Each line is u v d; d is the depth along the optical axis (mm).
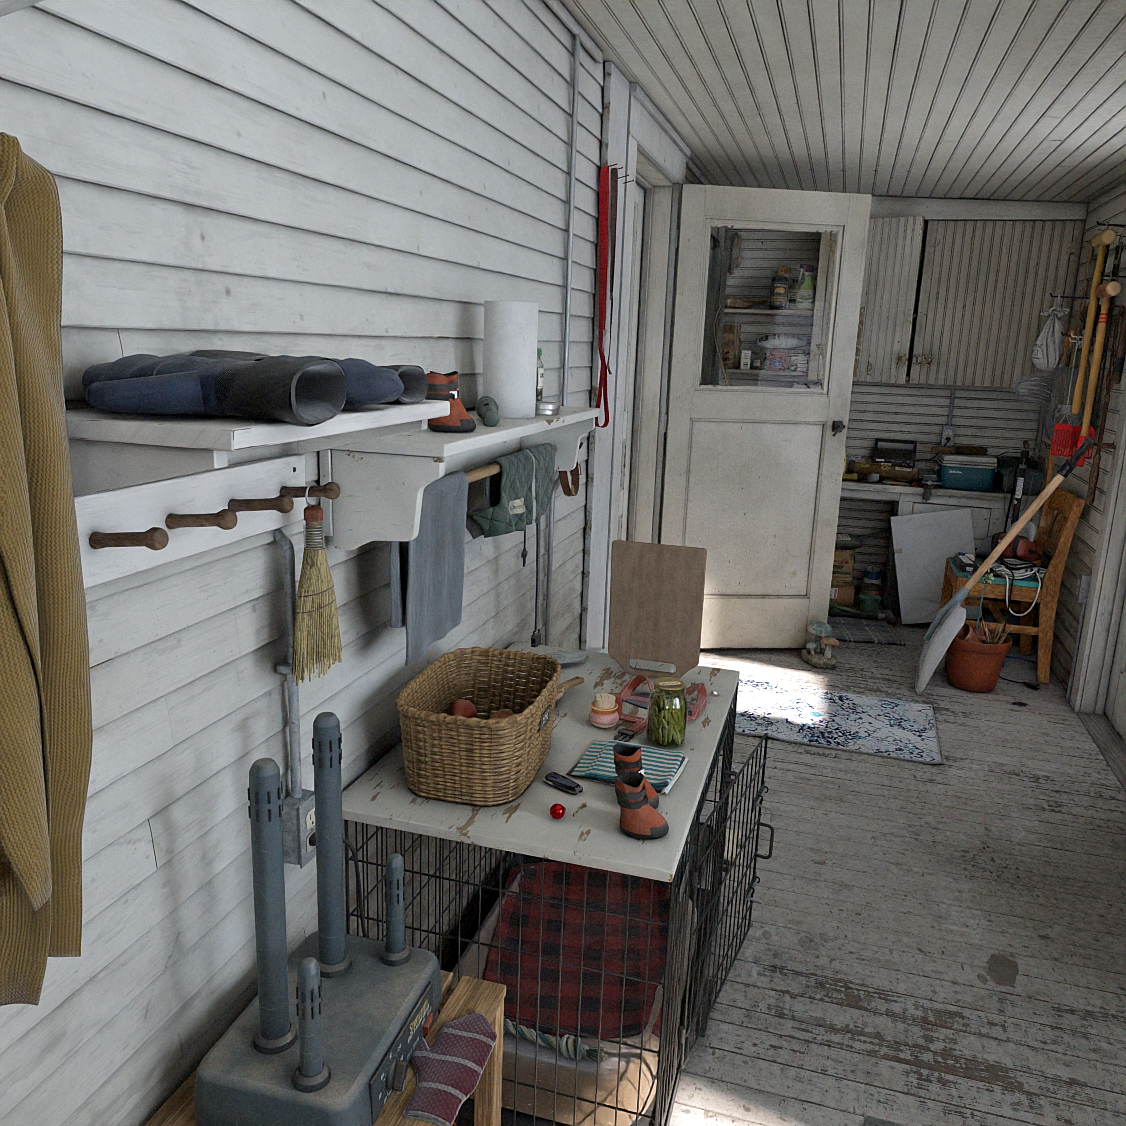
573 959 2133
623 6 2319
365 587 1665
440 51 1758
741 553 4348
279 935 1192
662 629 2222
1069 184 4186
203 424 883
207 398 916
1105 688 3799
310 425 931
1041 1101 1844
